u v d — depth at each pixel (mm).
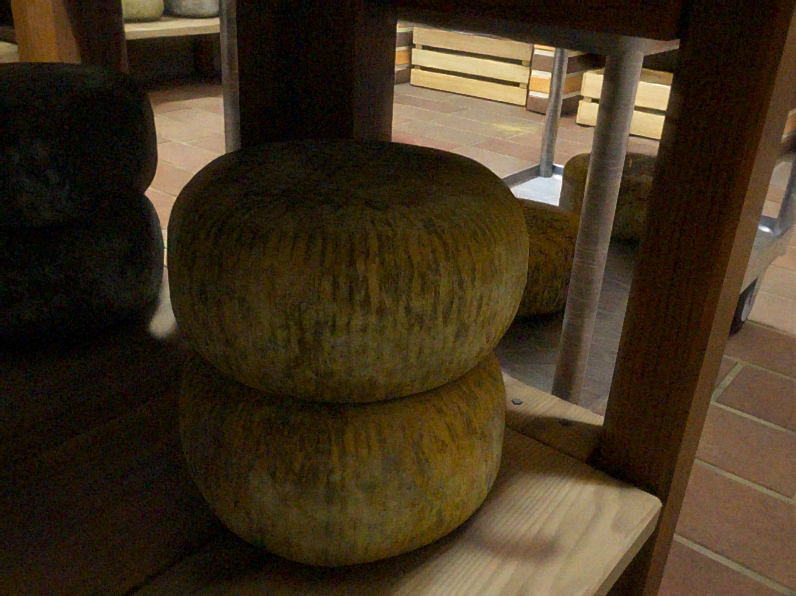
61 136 544
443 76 2884
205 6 2556
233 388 401
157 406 551
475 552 437
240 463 388
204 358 430
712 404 1039
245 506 393
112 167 578
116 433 520
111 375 584
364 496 381
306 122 589
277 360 354
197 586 405
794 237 1653
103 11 754
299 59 600
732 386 1083
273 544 400
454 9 479
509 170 2004
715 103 400
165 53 2816
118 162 581
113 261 611
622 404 492
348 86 553
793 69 404
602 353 836
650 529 485
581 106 2493
